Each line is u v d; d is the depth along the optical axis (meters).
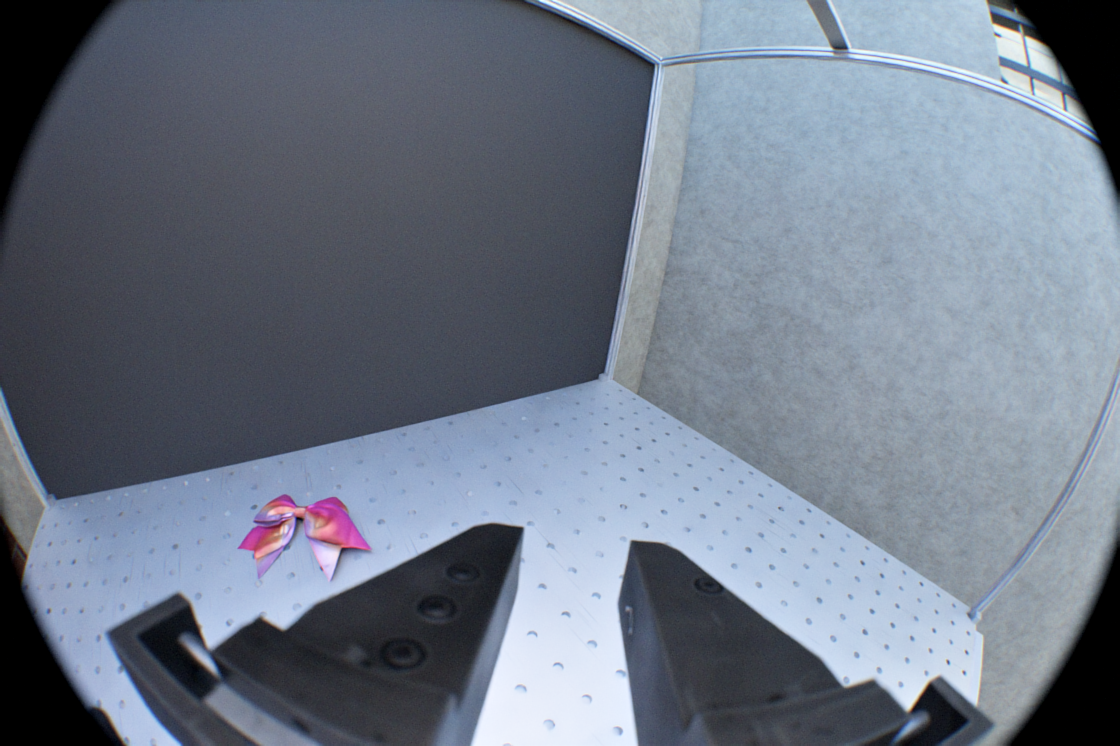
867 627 0.327
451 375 0.707
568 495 0.581
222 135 0.286
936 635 0.268
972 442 0.507
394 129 0.447
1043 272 0.292
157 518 0.304
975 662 0.183
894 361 0.684
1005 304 0.405
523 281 0.722
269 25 0.241
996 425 0.448
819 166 0.738
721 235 1.040
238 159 0.319
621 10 0.683
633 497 0.593
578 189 0.706
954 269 0.509
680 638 0.057
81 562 0.147
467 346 0.704
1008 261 0.376
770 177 0.863
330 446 0.583
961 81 0.202
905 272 0.622
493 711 0.258
